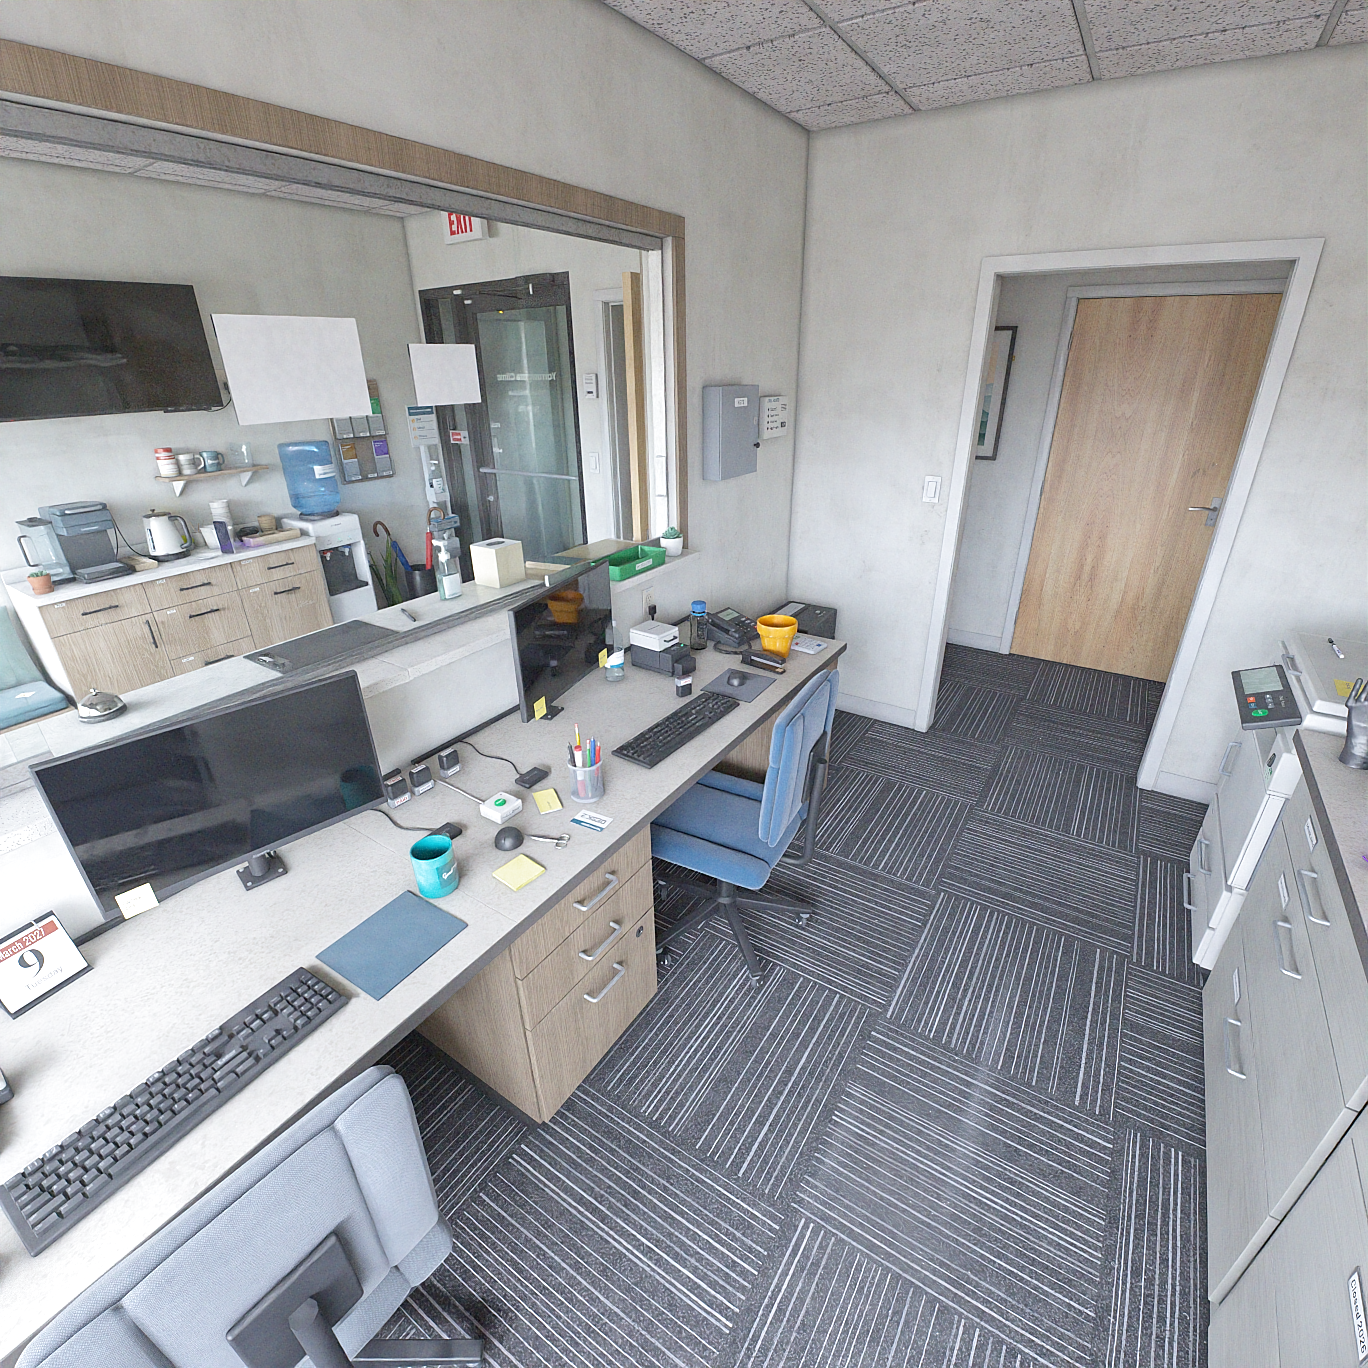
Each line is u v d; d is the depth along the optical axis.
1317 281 2.090
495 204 1.646
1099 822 2.739
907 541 3.144
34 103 0.945
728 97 2.246
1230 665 2.614
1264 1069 1.332
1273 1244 1.081
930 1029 1.894
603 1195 1.517
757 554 3.202
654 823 2.045
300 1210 0.728
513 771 1.748
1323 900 1.283
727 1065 1.807
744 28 1.857
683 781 1.697
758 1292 1.345
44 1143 0.889
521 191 1.644
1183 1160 1.549
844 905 2.344
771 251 2.697
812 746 1.794
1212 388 3.310
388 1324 1.297
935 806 2.861
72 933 1.213
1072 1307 1.303
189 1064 0.985
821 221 2.838
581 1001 1.571
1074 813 2.797
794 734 1.614
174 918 1.280
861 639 3.457
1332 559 2.324
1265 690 1.827
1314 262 2.070
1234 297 3.137
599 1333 1.286
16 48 0.887
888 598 3.297
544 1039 1.477
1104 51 1.983
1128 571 3.811
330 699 1.283
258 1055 1.003
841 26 1.847
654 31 1.869
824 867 2.525
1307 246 2.065
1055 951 2.138
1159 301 3.299
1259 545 2.427
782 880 2.464
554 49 1.637
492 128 1.552
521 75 1.580
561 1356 1.254
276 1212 0.704
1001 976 2.055
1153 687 3.874
